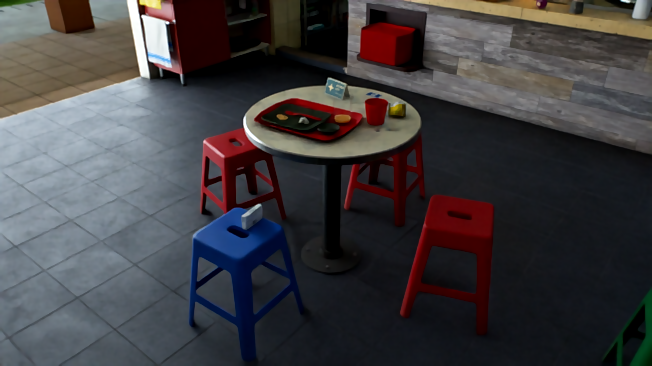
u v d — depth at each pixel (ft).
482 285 6.822
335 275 8.156
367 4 14.662
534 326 7.253
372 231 9.151
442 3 12.806
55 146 11.932
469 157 11.517
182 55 14.734
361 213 9.630
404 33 14.131
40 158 11.434
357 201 9.979
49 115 13.432
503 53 12.817
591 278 8.109
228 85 15.328
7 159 11.392
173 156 11.528
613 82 11.531
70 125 12.910
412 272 7.107
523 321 7.333
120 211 9.670
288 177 10.752
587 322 7.319
